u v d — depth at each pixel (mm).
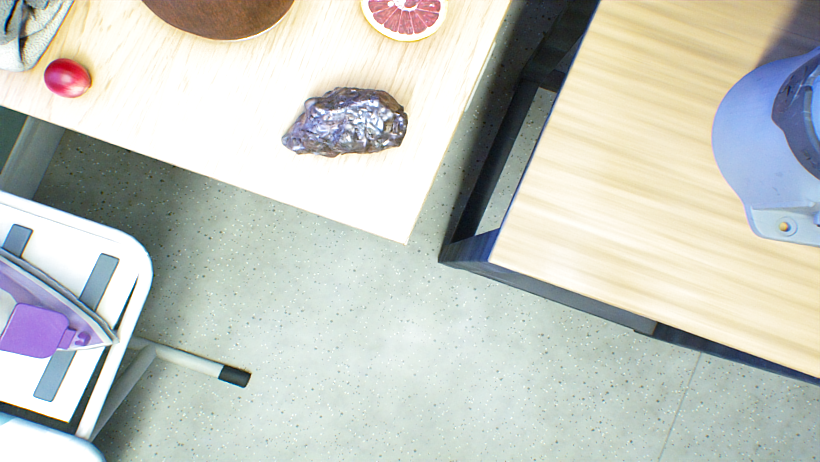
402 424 1615
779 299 765
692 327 762
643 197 768
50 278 746
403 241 784
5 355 750
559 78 1519
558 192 767
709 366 1631
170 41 791
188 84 789
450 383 1621
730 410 1627
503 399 1621
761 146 708
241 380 1587
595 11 782
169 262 1624
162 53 790
